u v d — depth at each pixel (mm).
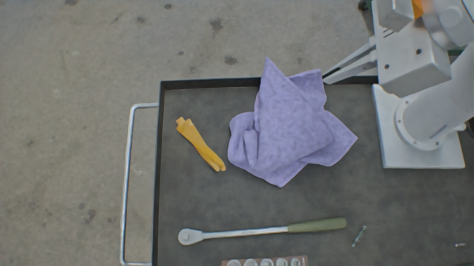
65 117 1494
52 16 1766
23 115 1497
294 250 531
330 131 562
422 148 579
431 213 554
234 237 539
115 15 1758
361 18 1765
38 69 1610
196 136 600
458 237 535
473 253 522
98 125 1477
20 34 1715
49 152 1420
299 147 543
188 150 601
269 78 588
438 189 572
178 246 532
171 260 522
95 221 1299
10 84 1573
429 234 538
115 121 1486
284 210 558
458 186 574
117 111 1508
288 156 539
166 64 1617
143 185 1365
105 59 1631
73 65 1617
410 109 574
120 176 1380
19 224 1281
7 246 1240
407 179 581
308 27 1726
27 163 1396
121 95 1543
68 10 1782
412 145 583
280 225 548
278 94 584
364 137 615
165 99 645
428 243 532
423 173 585
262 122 561
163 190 570
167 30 1708
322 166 591
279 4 1793
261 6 1784
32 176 1371
